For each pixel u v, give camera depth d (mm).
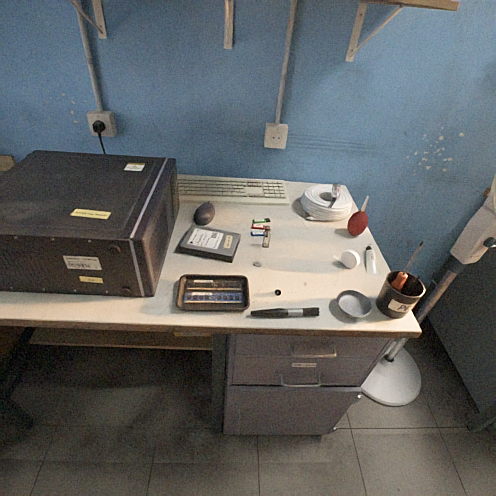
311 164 1161
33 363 1365
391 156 1146
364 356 836
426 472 1165
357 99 1009
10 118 1019
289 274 793
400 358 1512
